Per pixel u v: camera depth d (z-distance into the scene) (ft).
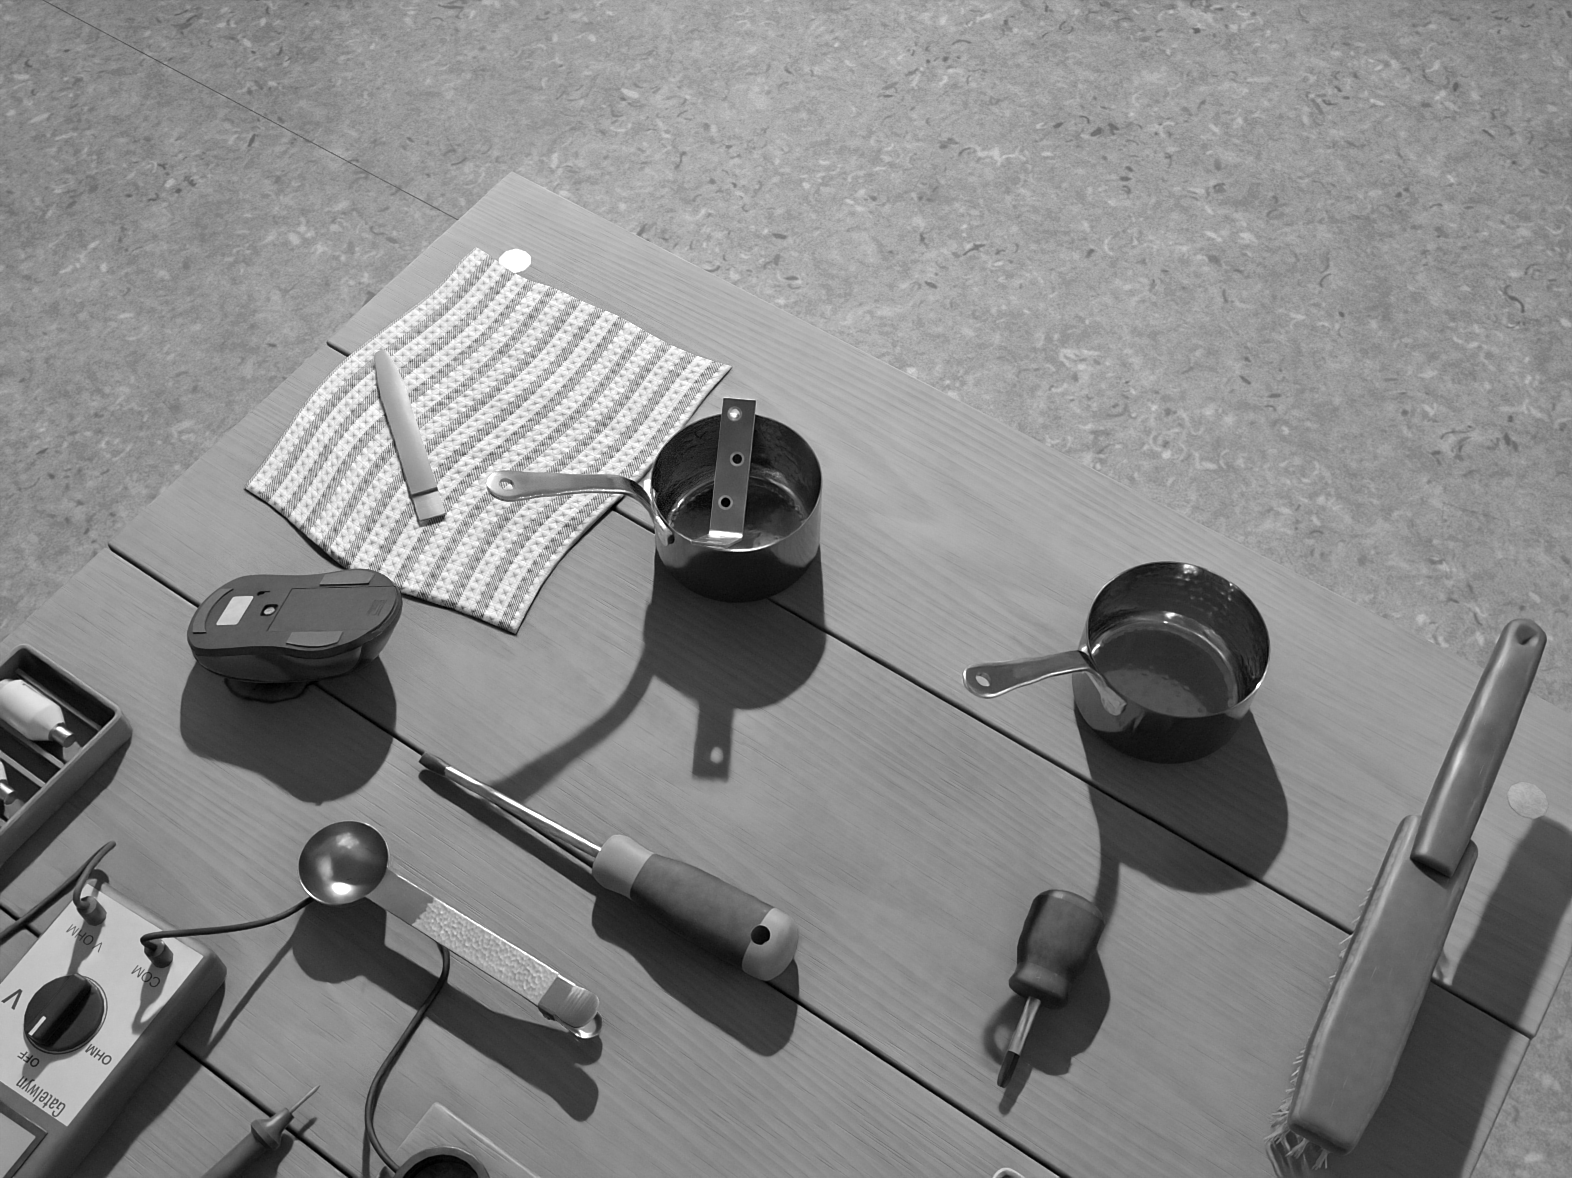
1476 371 7.015
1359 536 6.556
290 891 2.654
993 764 2.783
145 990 2.463
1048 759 2.796
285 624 2.771
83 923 2.519
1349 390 6.956
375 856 2.655
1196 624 2.901
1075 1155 2.439
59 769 2.737
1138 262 7.343
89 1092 2.382
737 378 3.230
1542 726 2.827
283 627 2.765
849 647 2.906
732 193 7.559
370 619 2.741
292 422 3.160
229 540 3.019
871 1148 2.443
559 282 3.363
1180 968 2.593
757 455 3.044
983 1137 2.452
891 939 2.616
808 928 2.626
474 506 3.059
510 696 2.848
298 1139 2.452
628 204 7.518
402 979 2.577
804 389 3.216
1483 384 6.977
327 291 7.224
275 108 7.846
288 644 2.727
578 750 2.793
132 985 2.467
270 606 2.825
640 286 3.358
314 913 2.635
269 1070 2.500
